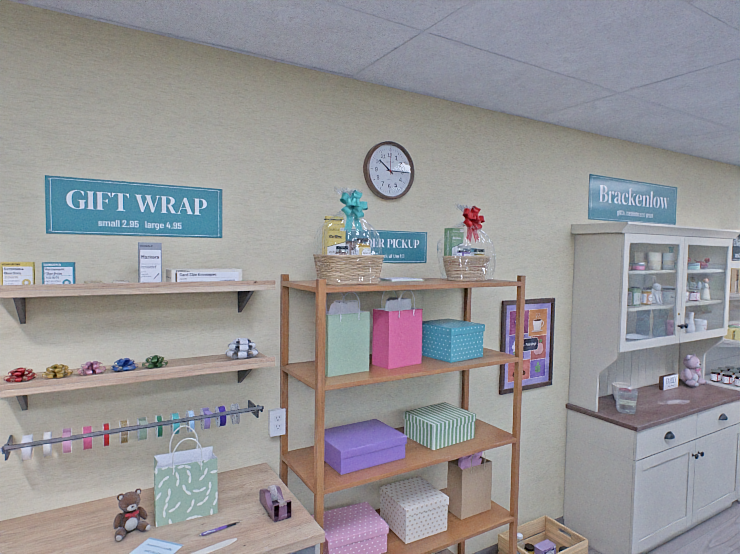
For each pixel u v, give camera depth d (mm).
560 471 3163
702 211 3936
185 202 1871
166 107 1822
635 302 3026
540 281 2963
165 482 1605
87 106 1690
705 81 2199
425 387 2540
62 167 1662
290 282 1996
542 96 2443
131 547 1488
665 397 3318
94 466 1761
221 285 1744
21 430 1642
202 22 1702
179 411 1905
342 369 1946
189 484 1641
